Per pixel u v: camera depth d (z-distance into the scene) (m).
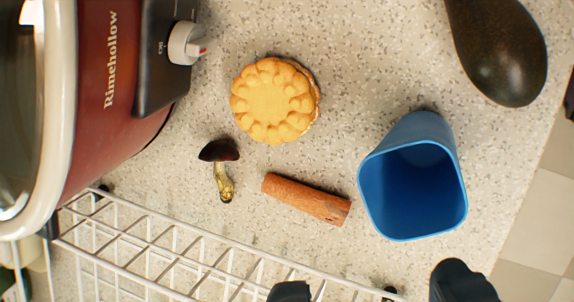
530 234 1.320
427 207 0.340
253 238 0.478
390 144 0.305
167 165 0.478
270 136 0.396
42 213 0.292
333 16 0.378
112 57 0.293
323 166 0.427
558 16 0.322
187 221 0.496
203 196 0.478
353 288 0.464
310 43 0.391
